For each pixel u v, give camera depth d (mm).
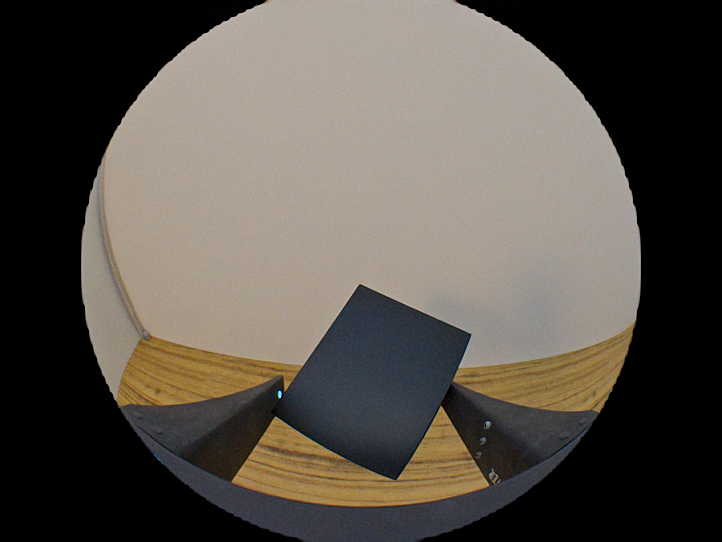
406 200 312
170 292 422
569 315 383
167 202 329
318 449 335
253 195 321
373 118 266
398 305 156
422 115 260
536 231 314
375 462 104
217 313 433
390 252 348
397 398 124
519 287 360
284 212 330
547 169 268
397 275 365
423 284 369
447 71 227
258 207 329
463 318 396
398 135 274
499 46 190
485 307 383
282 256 363
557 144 247
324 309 404
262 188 316
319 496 260
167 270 396
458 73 227
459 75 228
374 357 138
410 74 235
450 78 232
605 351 393
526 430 60
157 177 308
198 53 203
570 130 230
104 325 345
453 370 131
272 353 471
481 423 86
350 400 125
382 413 120
